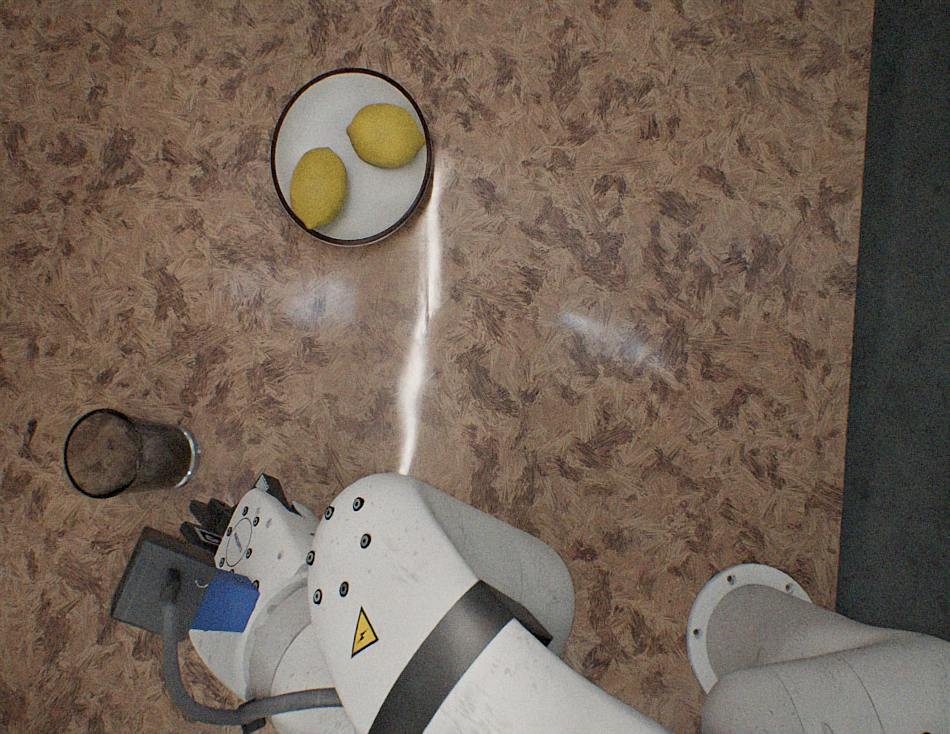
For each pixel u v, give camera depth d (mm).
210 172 778
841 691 433
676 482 739
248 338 760
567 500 739
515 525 738
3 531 745
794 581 718
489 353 755
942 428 1470
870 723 420
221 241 771
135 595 413
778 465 739
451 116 780
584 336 755
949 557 1446
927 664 440
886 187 1519
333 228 759
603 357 752
